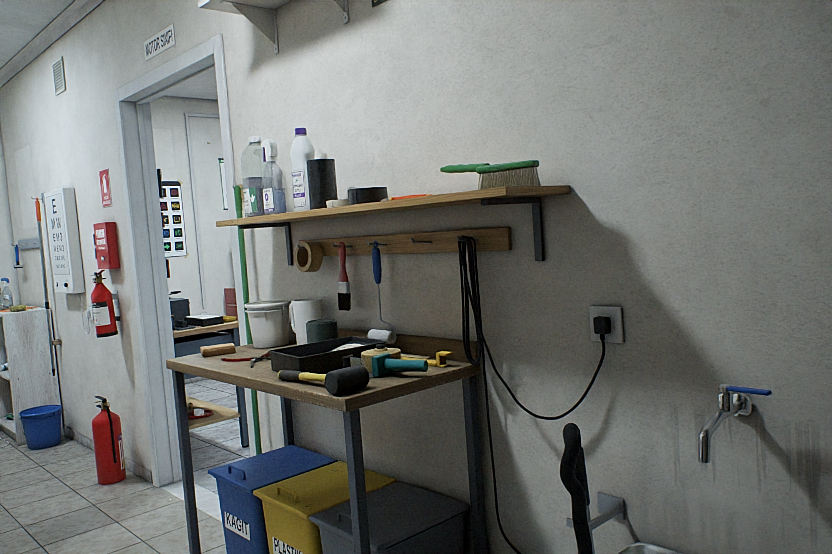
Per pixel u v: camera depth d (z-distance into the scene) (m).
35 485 3.967
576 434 1.479
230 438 4.632
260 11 2.474
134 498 3.648
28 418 4.658
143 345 3.730
